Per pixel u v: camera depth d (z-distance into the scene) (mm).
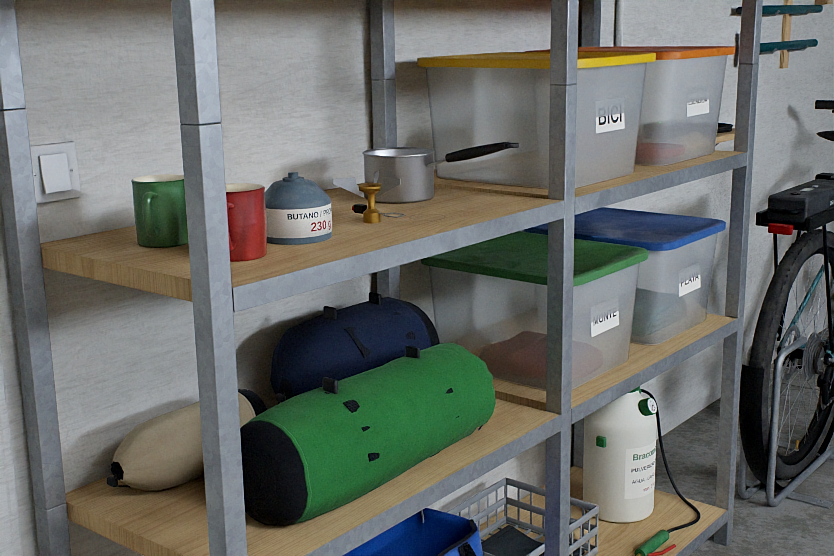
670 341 2392
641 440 2565
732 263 2548
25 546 1650
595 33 2670
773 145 3816
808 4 3887
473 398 1784
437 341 2038
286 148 1962
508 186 2037
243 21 1843
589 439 2613
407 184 1855
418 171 1859
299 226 1533
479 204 1846
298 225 1532
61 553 1646
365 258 1476
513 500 2601
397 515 1613
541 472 2850
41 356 1572
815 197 2787
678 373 3450
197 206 1249
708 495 2992
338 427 1553
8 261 1545
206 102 1223
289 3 1920
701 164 2286
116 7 1645
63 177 1595
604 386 2108
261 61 1887
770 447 2842
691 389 3548
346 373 1841
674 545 2492
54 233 1614
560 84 1830
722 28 3351
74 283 1652
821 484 3053
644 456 2581
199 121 1219
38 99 1564
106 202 1677
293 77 1952
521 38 2503
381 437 1597
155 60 1713
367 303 2005
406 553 2174
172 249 1522
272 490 1494
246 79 1866
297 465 1484
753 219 3766
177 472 1638
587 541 2531
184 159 1247
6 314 1571
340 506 1589
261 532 1532
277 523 1519
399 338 1942
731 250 2543
